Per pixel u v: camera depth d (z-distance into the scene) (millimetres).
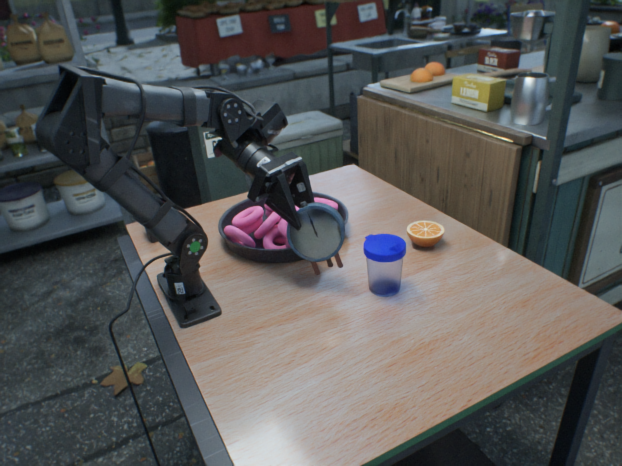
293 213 843
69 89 710
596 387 873
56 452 1561
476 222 1310
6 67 2341
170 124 2765
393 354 756
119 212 2727
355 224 1129
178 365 770
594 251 1430
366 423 648
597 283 1509
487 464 1177
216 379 735
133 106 714
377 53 2890
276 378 729
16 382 1848
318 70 4222
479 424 1551
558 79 1037
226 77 4066
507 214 1209
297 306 877
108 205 2820
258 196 855
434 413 654
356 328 814
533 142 1140
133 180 755
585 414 903
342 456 607
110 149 711
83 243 2781
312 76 4238
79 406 1725
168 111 752
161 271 1008
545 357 728
